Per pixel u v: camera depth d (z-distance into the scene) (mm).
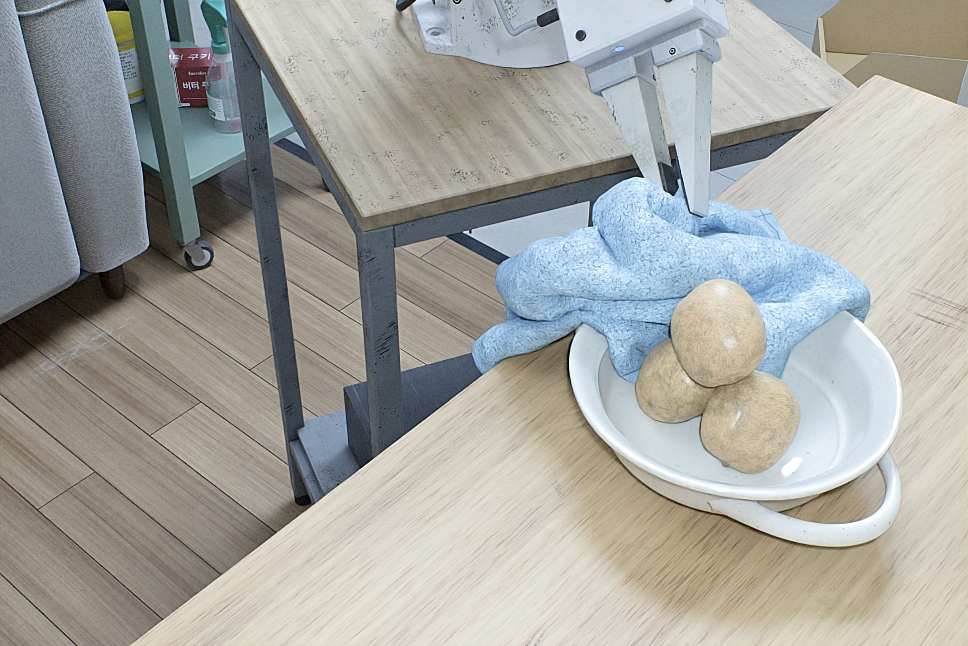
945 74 2414
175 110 1964
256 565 610
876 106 935
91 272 2002
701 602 594
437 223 994
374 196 979
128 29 2172
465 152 1027
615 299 643
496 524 630
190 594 1648
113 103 1853
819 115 1082
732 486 581
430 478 653
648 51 691
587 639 578
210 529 1731
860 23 2691
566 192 1026
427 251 2207
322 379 1959
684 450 653
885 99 942
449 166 1011
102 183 1902
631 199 635
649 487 649
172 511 1755
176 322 2061
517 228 2259
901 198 845
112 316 2072
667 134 1048
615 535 625
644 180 648
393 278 1009
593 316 658
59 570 1677
